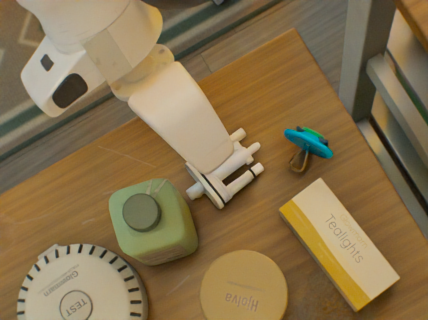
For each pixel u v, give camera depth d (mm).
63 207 943
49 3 712
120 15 738
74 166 950
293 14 1755
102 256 887
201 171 783
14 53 1795
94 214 938
